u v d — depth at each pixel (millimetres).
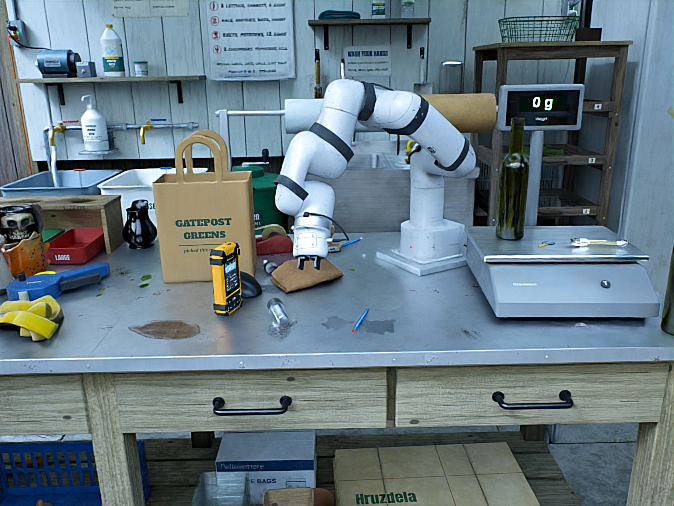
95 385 1043
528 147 2992
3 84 3245
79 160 3372
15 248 1328
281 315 1102
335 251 1538
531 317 1121
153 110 3210
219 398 1044
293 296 1246
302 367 1000
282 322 1105
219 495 1576
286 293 1264
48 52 2990
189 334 1073
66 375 1031
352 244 1609
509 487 1529
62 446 1583
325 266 1325
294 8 3065
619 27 2778
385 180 2715
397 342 1029
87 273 1343
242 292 1194
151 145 3266
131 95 3186
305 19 3081
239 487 1569
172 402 1049
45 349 1026
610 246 1195
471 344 1016
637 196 2710
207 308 1191
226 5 3047
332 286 1300
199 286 1314
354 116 1190
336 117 1174
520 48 2561
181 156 1258
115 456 1086
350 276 1361
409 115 1155
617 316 1086
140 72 3041
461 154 1253
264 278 1358
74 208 1523
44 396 1042
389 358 997
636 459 1156
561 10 3071
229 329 1093
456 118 1555
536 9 3078
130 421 1059
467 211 2779
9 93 3259
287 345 1025
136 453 1141
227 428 1065
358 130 1586
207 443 1824
